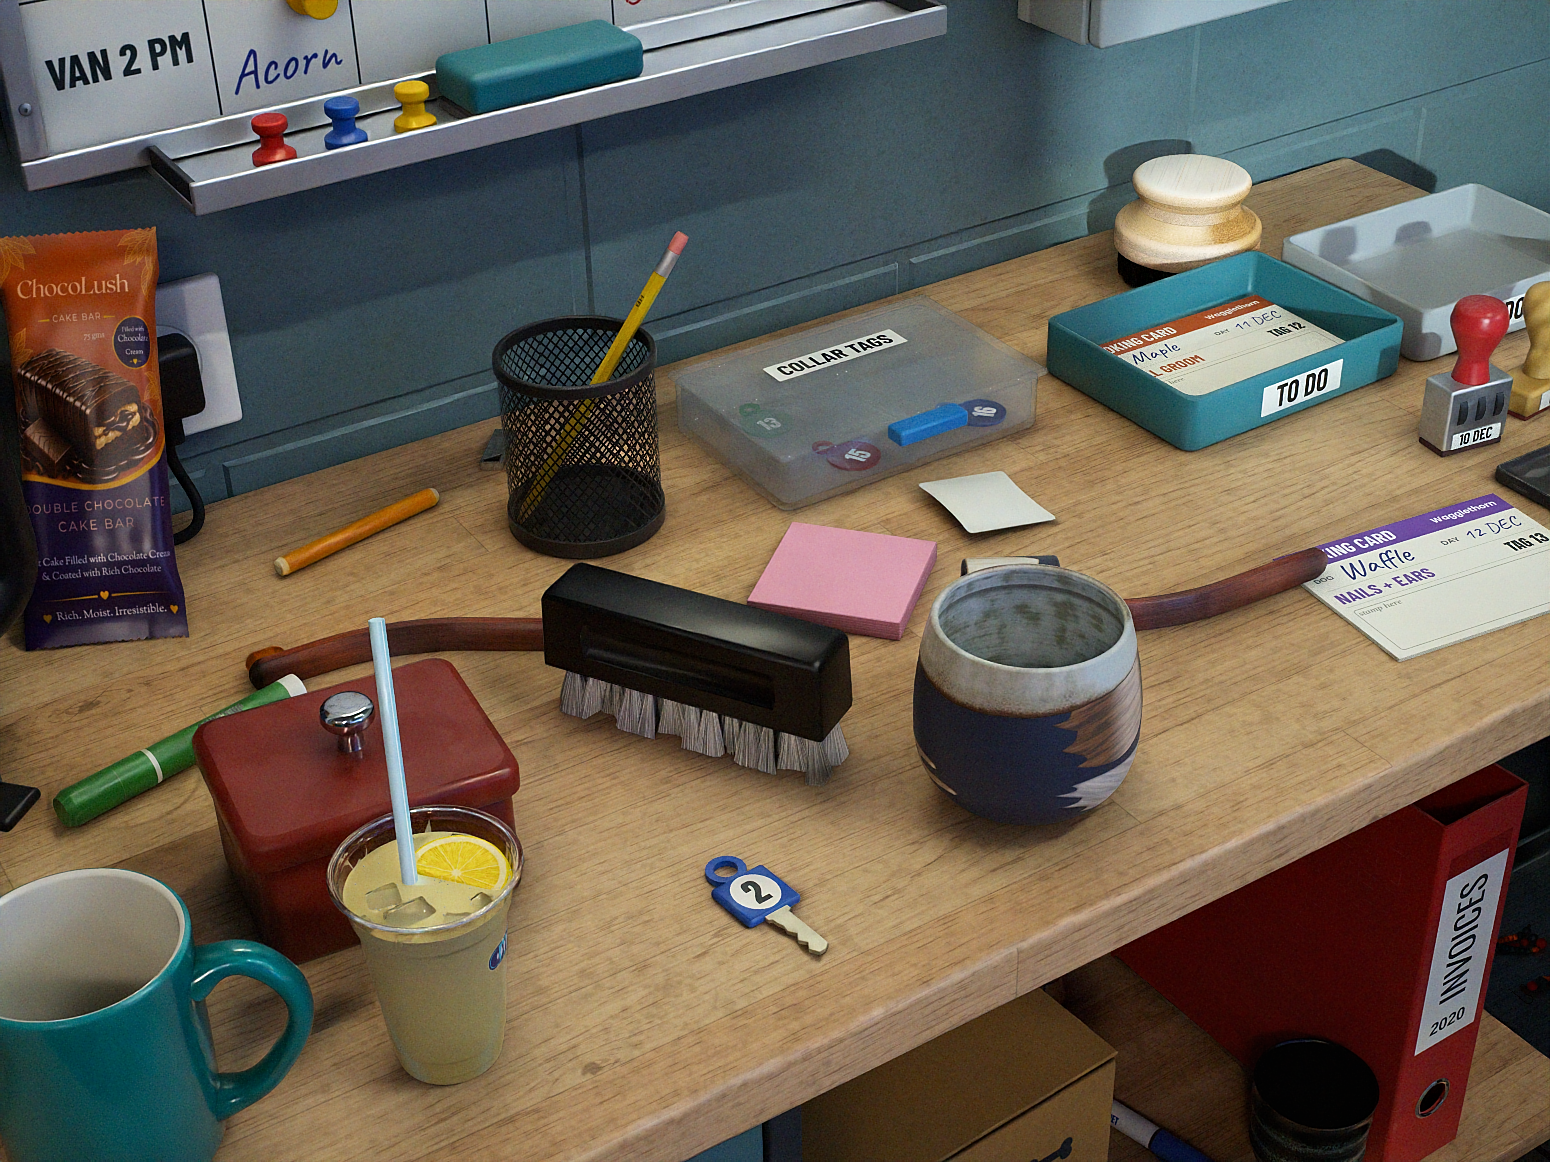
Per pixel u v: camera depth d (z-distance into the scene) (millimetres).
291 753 871
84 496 1045
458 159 1165
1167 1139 1547
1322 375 1220
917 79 1309
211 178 1013
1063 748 883
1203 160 1363
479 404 1244
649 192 1241
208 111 1063
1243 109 1470
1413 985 1432
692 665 955
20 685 1032
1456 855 1380
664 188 1245
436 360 1215
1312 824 941
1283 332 1287
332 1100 804
